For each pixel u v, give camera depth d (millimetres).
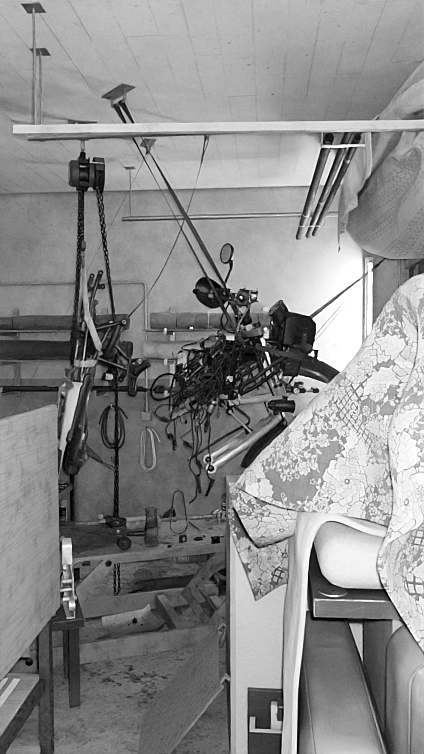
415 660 1227
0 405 5392
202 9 2392
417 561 1253
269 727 2157
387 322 1432
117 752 2632
